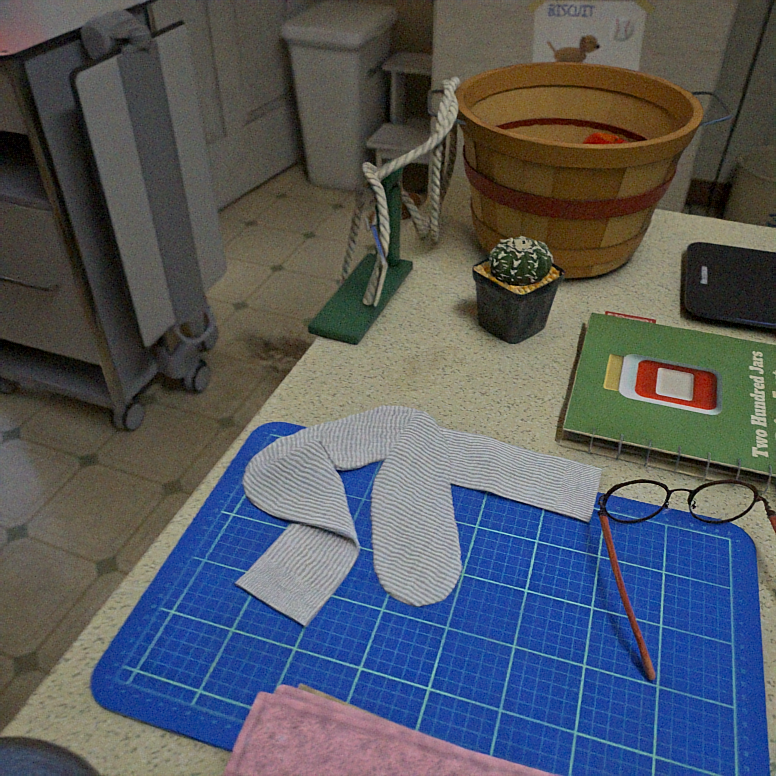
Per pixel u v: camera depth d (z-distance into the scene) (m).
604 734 0.497
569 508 0.640
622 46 1.806
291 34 2.468
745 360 0.770
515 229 0.887
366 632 0.556
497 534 0.624
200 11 2.313
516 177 0.833
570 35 1.834
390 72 2.837
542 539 0.620
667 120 0.924
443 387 0.775
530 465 0.681
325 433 0.710
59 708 0.517
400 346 0.829
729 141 2.513
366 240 2.526
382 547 0.609
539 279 0.788
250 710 0.496
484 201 0.905
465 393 0.768
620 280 0.930
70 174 1.428
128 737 0.501
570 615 0.566
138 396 1.919
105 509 1.632
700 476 0.676
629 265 0.957
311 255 2.452
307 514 0.629
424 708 0.511
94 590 1.475
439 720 0.505
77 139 1.424
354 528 0.618
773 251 0.982
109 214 1.408
